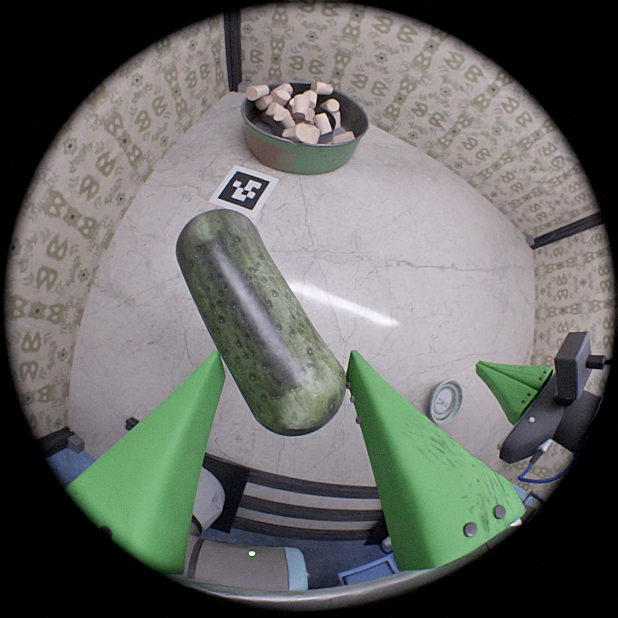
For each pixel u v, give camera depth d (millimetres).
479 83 191
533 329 450
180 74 208
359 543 951
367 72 281
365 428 78
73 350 246
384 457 58
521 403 131
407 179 413
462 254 413
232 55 260
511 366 177
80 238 212
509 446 107
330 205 367
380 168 403
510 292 438
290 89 294
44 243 143
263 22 184
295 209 354
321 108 338
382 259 370
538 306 450
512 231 482
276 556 125
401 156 423
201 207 327
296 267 341
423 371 358
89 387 248
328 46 237
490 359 395
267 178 354
